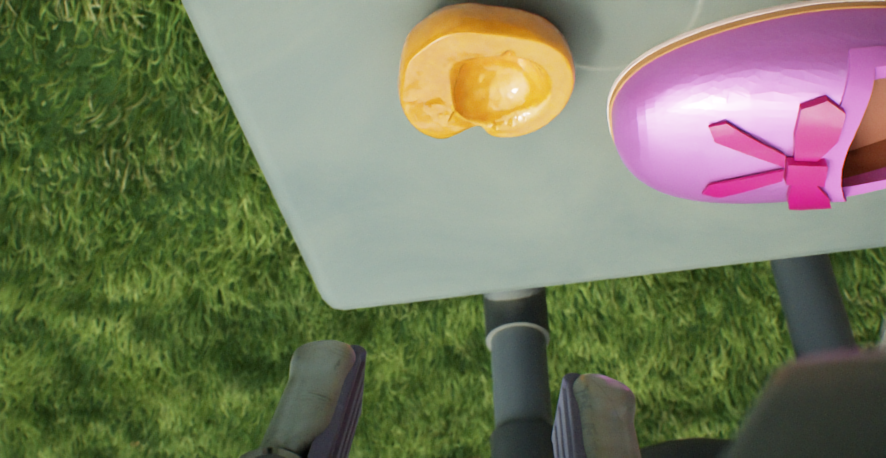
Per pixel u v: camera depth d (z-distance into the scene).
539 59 0.360
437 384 1.984
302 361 0.187
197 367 1.870
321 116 0.418
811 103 0.363
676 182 0.409
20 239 1.642
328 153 0.435
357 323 1.810
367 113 0.417
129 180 1.503
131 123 1.443
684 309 1.730
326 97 0.410
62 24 1.306
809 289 0.895
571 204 0.462
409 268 0.498
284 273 1.718
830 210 0.466
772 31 0.371
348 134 0.426
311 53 0.392
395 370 1.960
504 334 0.927
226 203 1.553
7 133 1.456
